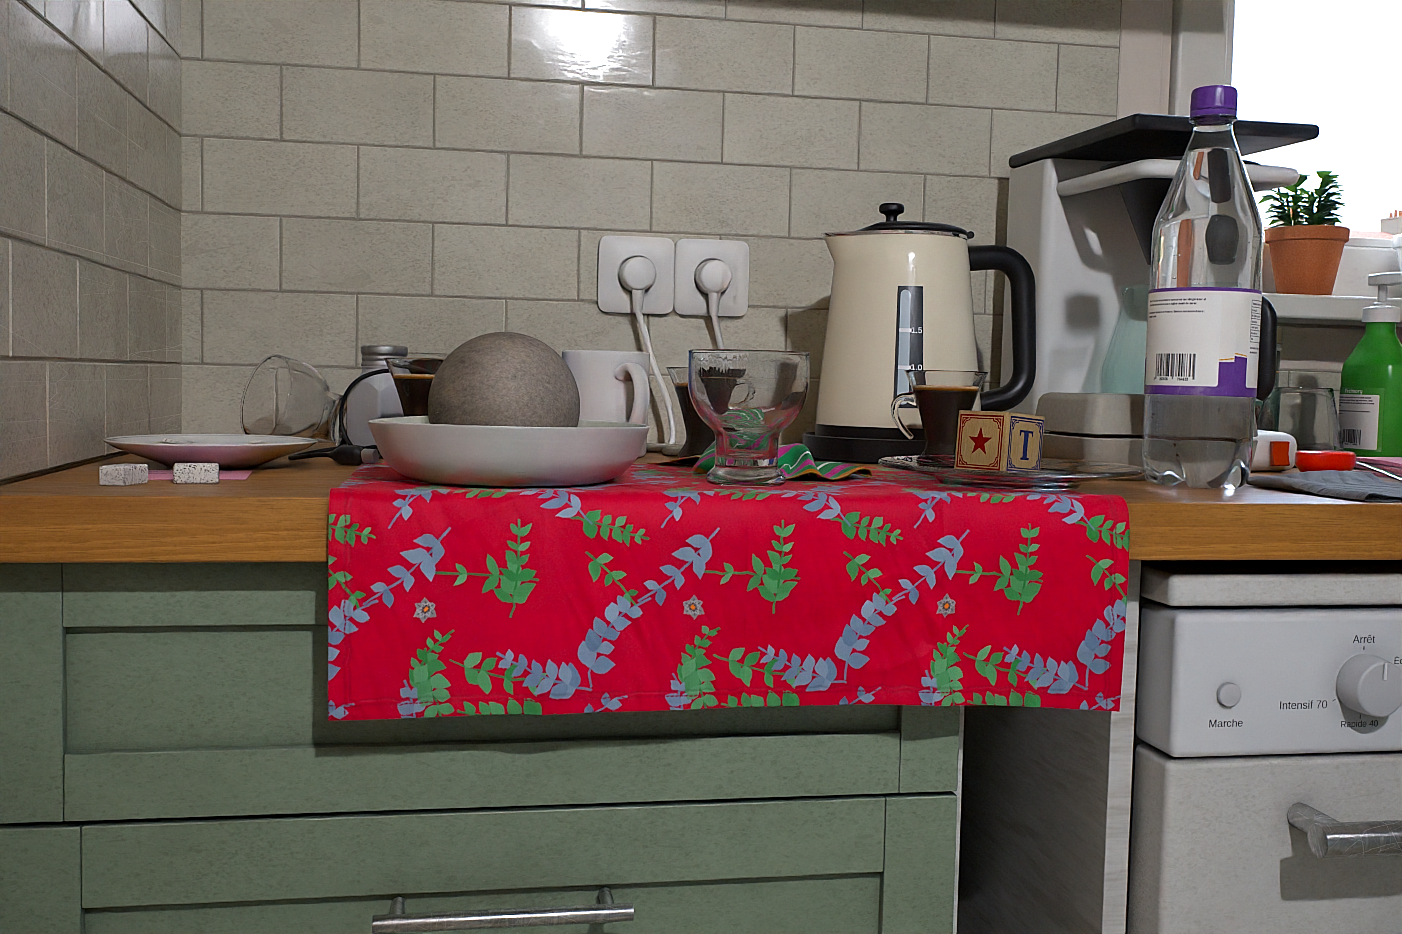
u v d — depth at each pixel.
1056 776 1.017
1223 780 0.910
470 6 1.372
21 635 0.785
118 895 0.804
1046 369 1.355
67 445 0.956
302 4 1.343
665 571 0.813
